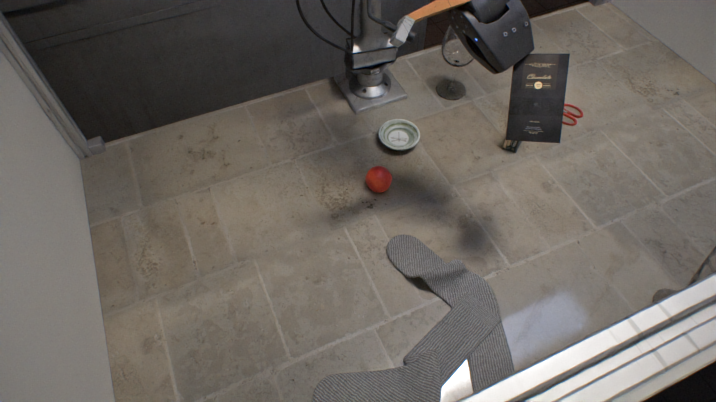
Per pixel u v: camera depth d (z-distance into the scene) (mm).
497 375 826
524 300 910
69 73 1425
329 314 893
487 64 755
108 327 878
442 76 1273
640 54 1328
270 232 995
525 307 902
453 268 913
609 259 961
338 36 1741
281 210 1027
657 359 240
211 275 938
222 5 1468
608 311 898
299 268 947
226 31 1539
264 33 1603
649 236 992
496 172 1087
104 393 773
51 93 962
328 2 1617
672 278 937
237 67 1658
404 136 1138
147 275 938
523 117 753
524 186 1065
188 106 1693
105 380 796
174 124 1171
